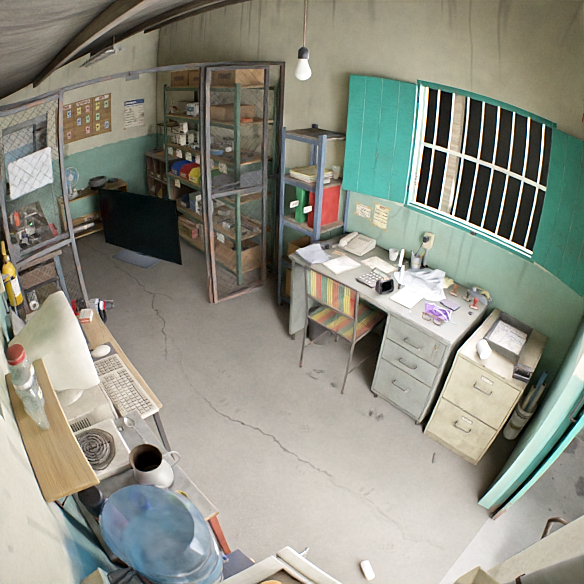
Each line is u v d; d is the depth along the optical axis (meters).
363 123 2.426
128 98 4.397
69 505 0.824
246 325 3.212
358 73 2.424
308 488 1.952
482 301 2.232
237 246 3.512
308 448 2.201
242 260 3.742
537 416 1.804
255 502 1.856
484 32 1.576
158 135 4.957
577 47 1.258
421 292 2.300
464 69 1.833
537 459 1.354
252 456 2.134
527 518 1.527
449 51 1.843
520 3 1.349
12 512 0.418
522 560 0.418
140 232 4.005
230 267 3.753
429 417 2.399
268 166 3.486
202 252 4.076
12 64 1.207
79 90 3.804
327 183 2.744
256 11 2.834
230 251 3.756
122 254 4.176
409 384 2.252
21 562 0.384
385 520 1.738
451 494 1.839
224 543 1.248
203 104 2.573
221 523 1.712
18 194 1.801
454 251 2.395
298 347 3.003
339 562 1.503
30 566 0.398
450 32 1.756
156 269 3.932
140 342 2.949
